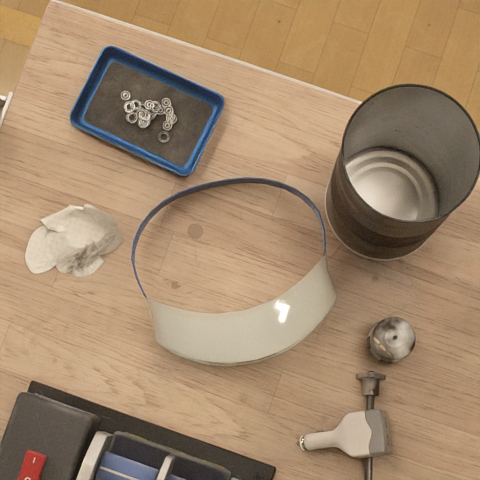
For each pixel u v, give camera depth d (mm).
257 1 2035
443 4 2032
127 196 1120
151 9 2035
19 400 1020
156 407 1095
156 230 1116
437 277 1108
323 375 1098
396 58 2021
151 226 1116
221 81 1133
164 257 1113
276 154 1124
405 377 1097
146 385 1098
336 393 1096
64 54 1138
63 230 1100
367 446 1052
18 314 1107
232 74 1134
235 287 1109
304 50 2024
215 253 1113
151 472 1028
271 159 1123
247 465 1078
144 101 1128
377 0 2034
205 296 1108
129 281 1110
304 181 1121
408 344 1050
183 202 1119
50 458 1013
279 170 1122
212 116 1125
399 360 1099
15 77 2022
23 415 1018
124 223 1117
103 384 1098
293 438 1091
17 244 1115
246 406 1095
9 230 1117
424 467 1086
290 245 1113
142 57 1137
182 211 1118
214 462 1079
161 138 1123
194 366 1100
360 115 958
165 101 1126
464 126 944
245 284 1109
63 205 1120
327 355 1100
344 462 1088
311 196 1119
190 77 1134
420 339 1101
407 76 2017
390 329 1049
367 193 1115
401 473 1086
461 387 1095
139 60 1122
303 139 1126
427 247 1112
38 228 1116
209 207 1118
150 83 1130
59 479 1011
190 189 1101
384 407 1094
